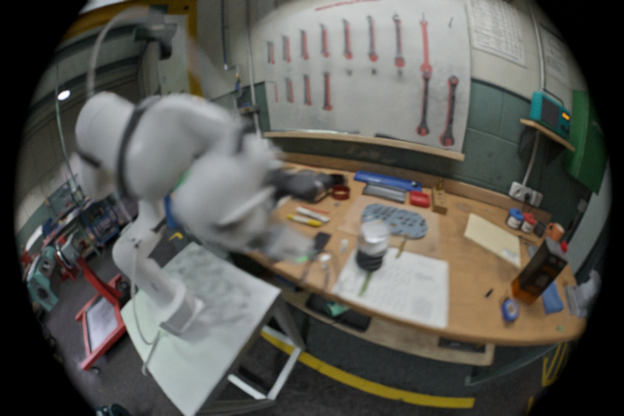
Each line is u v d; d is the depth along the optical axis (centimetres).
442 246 46.0
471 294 29.9
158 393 38.8
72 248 40.2
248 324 35.3
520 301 20.6
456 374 51.3
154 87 202.3
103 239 154.1
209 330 32.5
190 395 16.5
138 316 29.8
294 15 63.1
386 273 41.4
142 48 173.7
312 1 55.1
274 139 121.3
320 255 49.0
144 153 10.7
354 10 50.2
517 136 40.1
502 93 36.5
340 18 55.8
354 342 91.3
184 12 67.7
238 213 14.5
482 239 44.0
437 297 32.4
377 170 91.0
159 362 20.7
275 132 106.8
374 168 91.4
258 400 43.1
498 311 22.5
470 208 60.9
